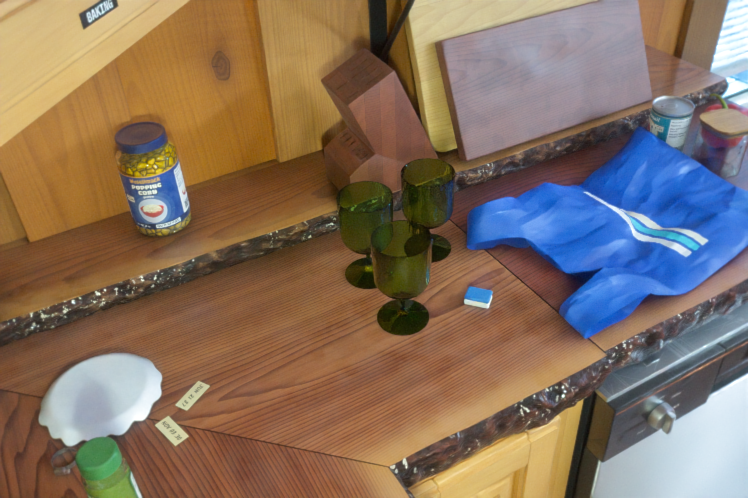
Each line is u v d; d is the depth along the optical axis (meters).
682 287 1.048
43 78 0.526
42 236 1.148
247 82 1.205
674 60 1.551
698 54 1.733
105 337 1.025
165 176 1.079
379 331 1.010
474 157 1.255
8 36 0.482
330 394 0.925
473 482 0.944
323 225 1.175
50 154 1.087
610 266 1.093
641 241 1.134
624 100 1.382
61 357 0.998
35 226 1.134
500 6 1.264
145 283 1.070
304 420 0.895
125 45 0.640
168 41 1.104
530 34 1.275
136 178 1.066
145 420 0.906
